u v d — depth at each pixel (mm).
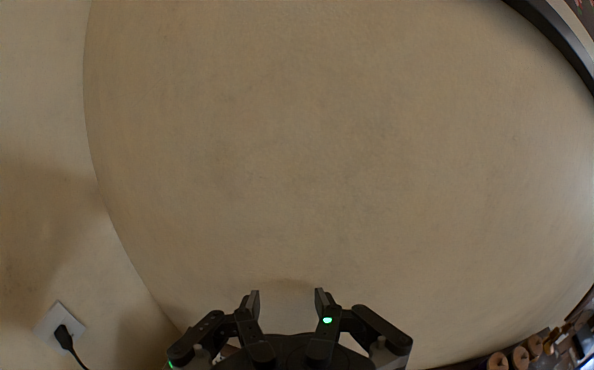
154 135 141
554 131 56
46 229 109
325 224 138
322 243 146
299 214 140
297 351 79
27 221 76
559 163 61
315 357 65
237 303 220
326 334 86
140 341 268
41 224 101
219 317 107
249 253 169
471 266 125
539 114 60
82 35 101
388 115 99
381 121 102
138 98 129
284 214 142
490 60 64
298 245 152
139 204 188
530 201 86
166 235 196
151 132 141
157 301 342
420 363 236
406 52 82
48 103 92
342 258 148
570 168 54
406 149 105
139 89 126
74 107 138
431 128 95
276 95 109
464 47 68
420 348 203
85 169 181
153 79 119
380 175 115
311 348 72
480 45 63
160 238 203
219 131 127
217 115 122
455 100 84
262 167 131
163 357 331
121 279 254
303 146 119
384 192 119
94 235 202
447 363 237
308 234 145
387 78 91
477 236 113
